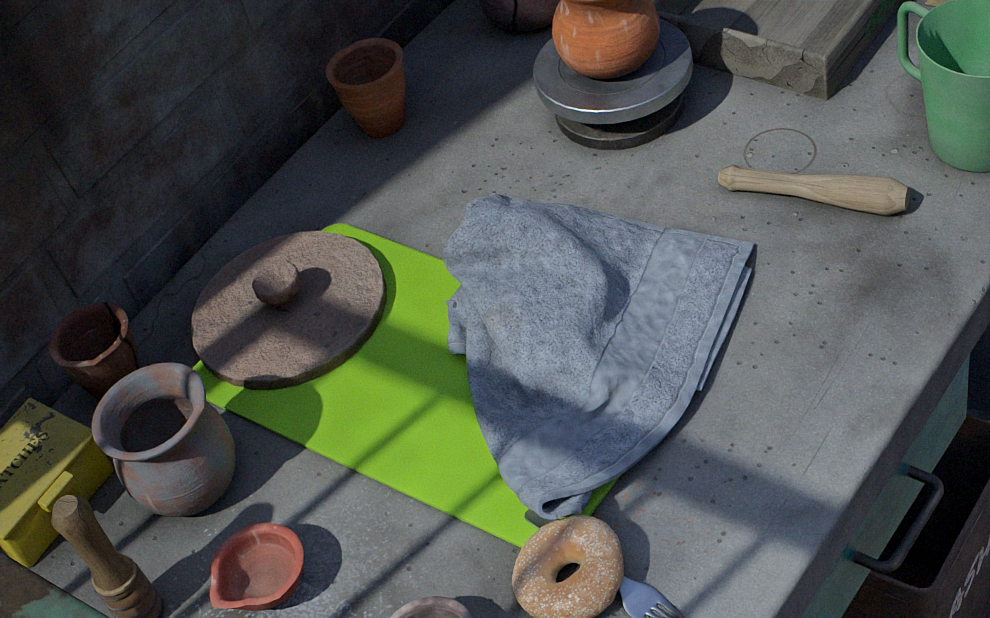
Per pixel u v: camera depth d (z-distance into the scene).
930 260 1.307
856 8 1.485
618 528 1.178
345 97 1.382
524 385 1.214
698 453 1.211
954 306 1.277
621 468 1.180
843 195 1.324
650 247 1.308
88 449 1.201
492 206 1.256
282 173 1.423
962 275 1.295
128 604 1.120
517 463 1.181
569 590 1.113
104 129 1.240
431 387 1.259
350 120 1.457
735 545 1.163
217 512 1.211
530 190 1.383
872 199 1.317
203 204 1.393
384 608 1.152
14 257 1.209
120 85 1.234
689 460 1.208
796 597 1.160
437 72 1.487
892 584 1.733
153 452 1.118
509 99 1.456
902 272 1.301
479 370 1.230
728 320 1.274
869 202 1.320
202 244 1.412
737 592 1.141
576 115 1.360
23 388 1.278
